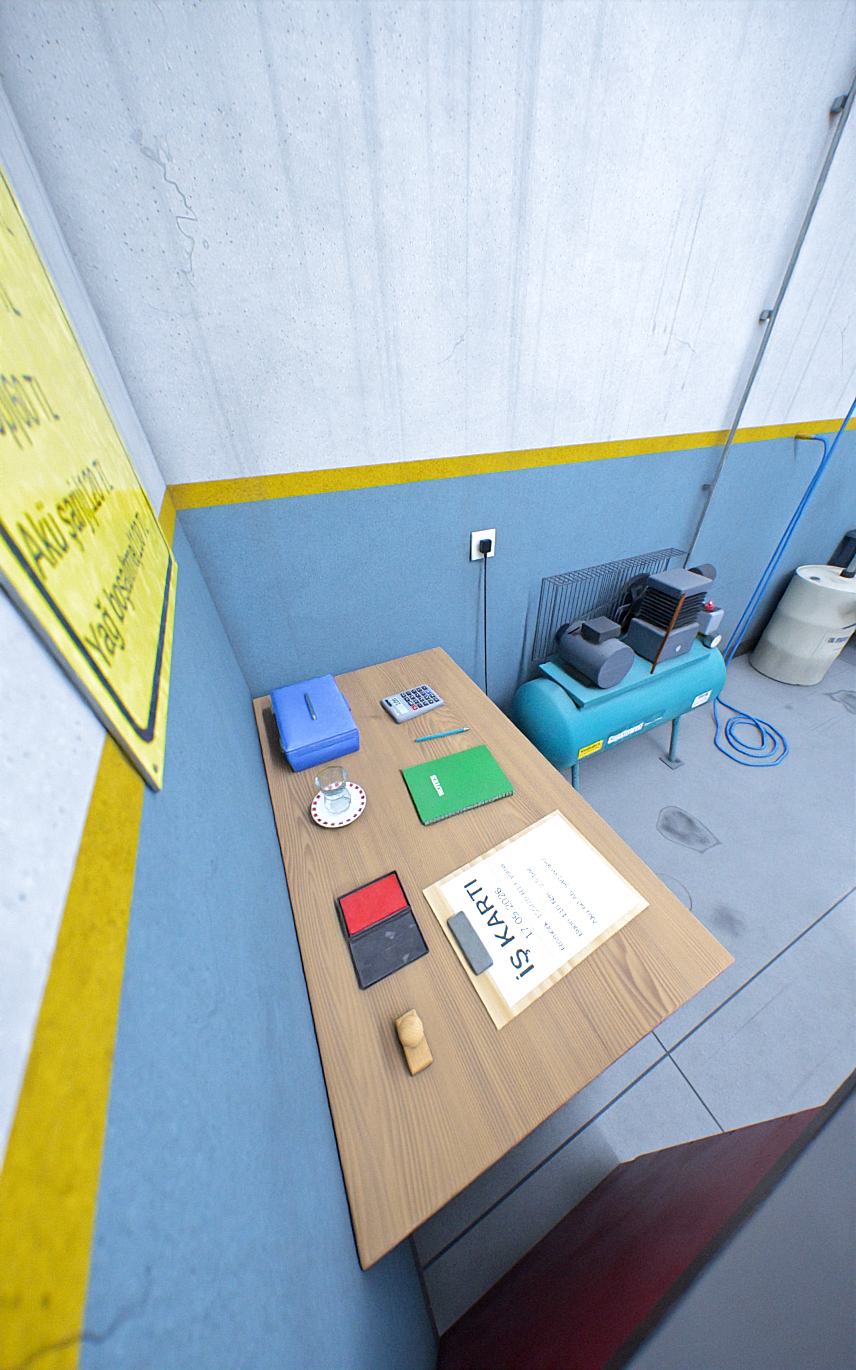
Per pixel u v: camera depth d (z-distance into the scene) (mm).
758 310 1280
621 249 1002
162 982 220
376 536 1109
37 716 188
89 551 297
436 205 804
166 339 735
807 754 1951
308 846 776
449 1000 581
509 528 1293
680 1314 265
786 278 1220
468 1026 557
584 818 815
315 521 1017
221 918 342
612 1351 327
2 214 348
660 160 938
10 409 246
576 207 912
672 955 621
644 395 1256
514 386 1062
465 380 1000
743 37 885
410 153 750
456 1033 551
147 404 769
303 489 966
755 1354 254
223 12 588
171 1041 211
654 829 1643
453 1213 897
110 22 554
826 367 1559
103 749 238
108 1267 133
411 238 814
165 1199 169
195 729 454
